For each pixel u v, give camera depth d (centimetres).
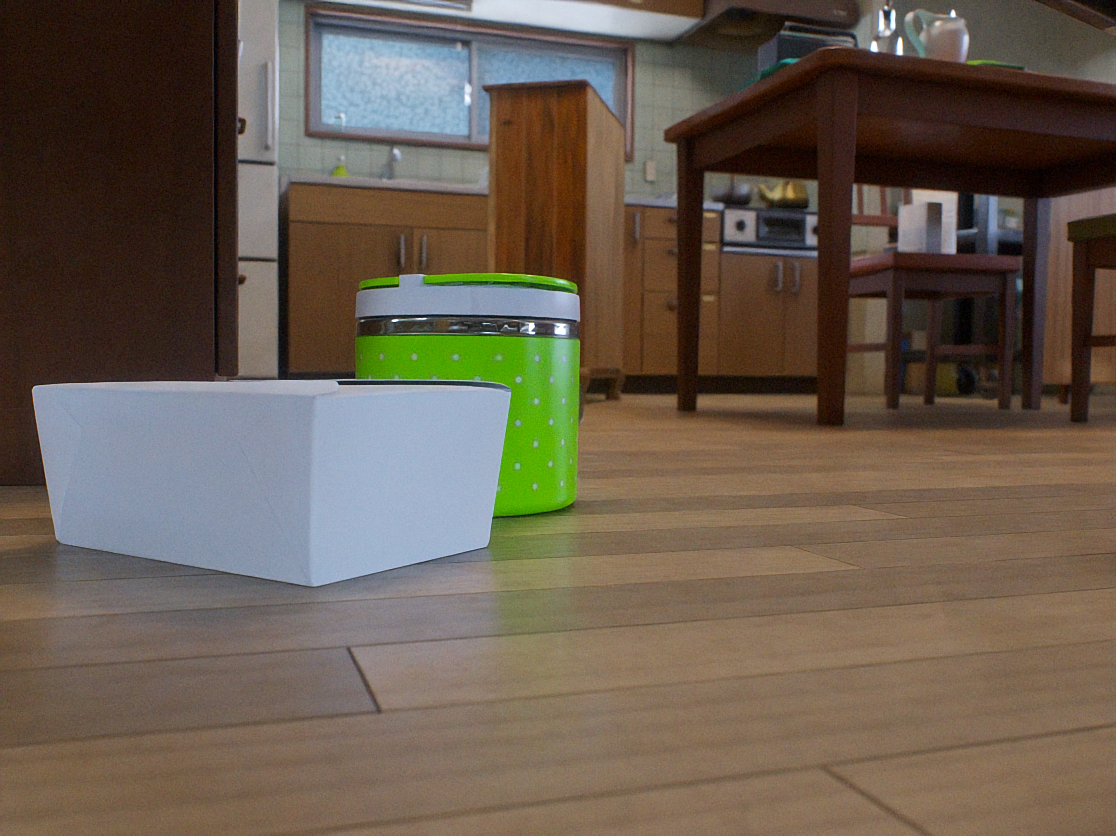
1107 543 62.1
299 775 25.6
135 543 54.1
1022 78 201.9
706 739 28.5
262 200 358.5
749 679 34.1
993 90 205.9
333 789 24.8
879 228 440.7
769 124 217.3
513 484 70.2
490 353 69.1
